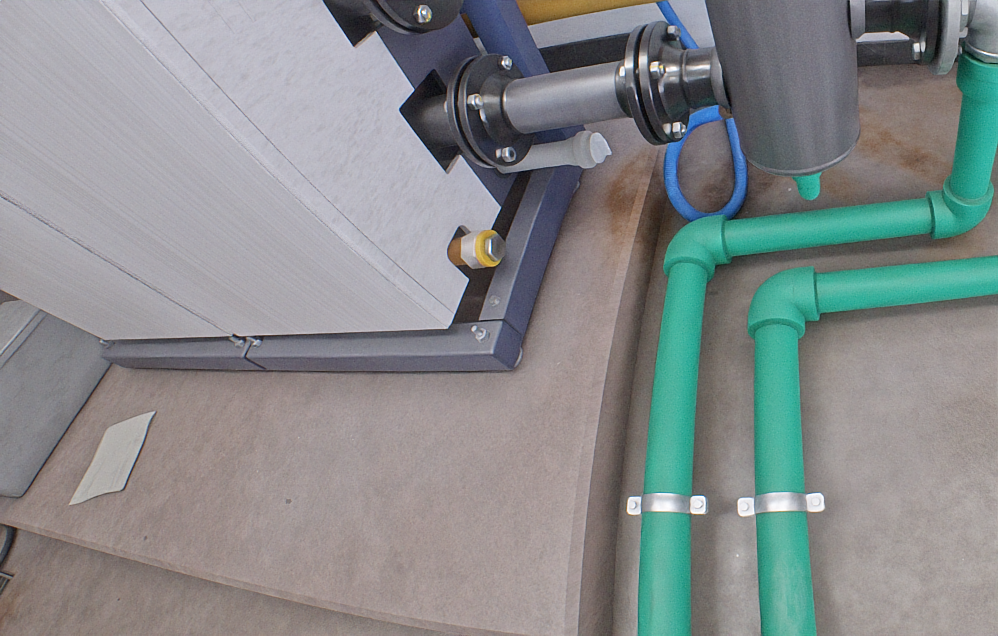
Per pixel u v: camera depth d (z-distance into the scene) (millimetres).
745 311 804
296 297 428
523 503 489
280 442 467
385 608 369
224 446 438
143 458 384
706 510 540
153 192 254
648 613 429
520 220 686
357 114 395
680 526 507
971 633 507
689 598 467
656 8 1061
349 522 424
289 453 460
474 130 492
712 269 772
